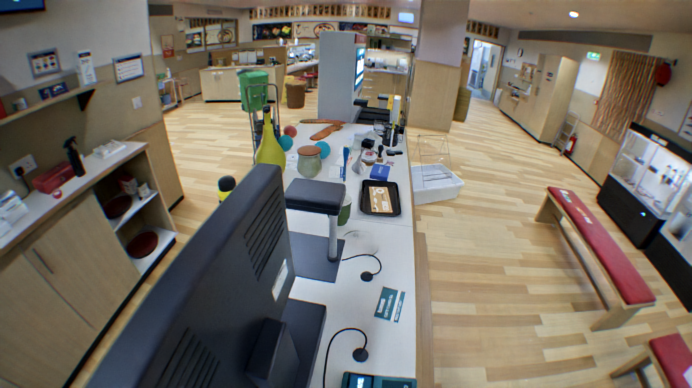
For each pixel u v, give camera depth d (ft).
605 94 10.143
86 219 2.984
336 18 24.537
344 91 4.865
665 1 3.605
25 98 2.088
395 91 16.207
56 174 2.607
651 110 7.006
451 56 12.323
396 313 1.677
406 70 16.486
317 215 2.547
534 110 16.087
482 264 6.143
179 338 0.423
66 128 3.088
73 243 2.701
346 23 24.726
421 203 8.228
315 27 25.282
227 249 0.639
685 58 4.734
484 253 6.489
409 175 3.374
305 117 15.174
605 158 10.363
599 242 4.815
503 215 8.041
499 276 5.787
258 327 0.872
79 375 2.432
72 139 2.740
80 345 2.553
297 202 1.638
